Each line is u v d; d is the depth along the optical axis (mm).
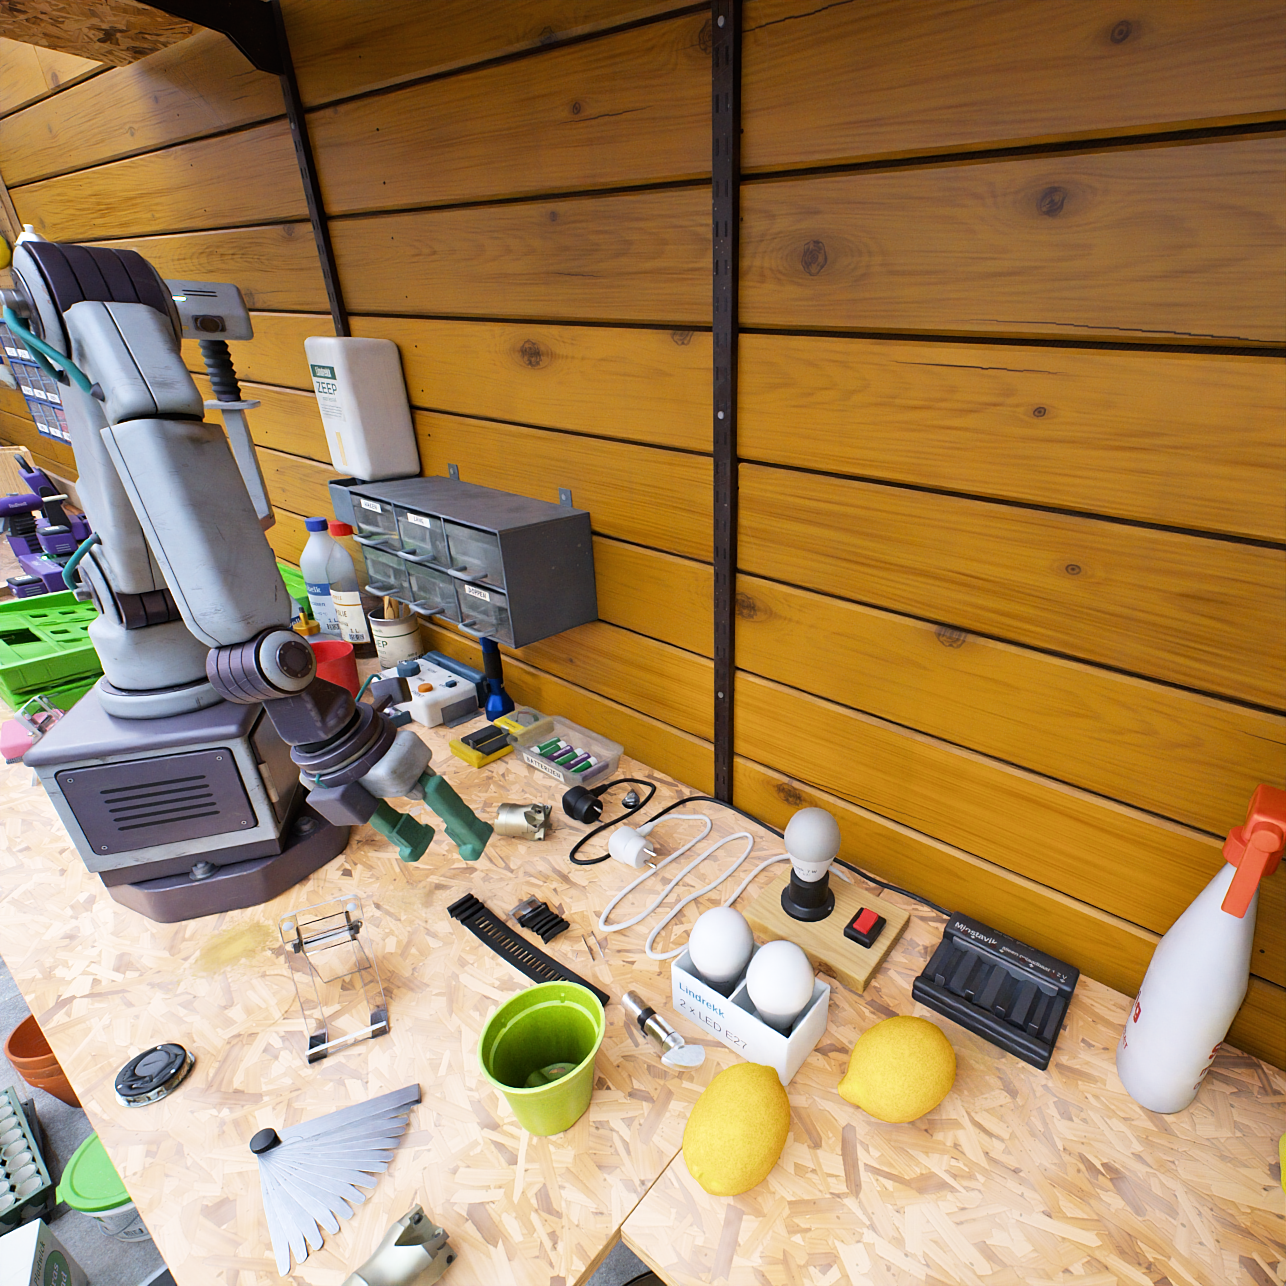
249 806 701
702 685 900
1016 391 561
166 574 431
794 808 881
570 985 568
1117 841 646
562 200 758
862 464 661
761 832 884
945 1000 641
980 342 572
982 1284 467
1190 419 501
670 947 712
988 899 755
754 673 851
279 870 744
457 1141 534
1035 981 663
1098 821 650
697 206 665
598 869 811
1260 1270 481
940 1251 483
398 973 669
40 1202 1241
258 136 1040
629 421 812
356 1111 543
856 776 803
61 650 1095
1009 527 603
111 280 411
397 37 810
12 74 1475
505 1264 465
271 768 725
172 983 648
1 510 1697
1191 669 559
